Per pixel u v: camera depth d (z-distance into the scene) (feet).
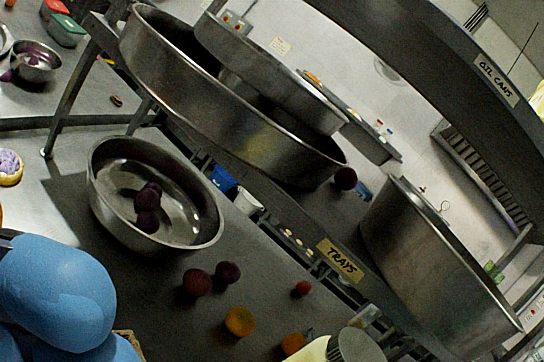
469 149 8.461
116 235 1.946
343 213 1.924
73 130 7.171
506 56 8.300
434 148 9.656
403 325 1.429
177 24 2.306
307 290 3.187
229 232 3.354
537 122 1.100
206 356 1.831
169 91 1.260
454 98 1.799
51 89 2.655
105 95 3.459
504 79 1.132
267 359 2.152
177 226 2.779
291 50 10.549
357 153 10.434
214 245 2.980
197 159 10.355
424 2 1.194
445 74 1.578
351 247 1.517
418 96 9.577
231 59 1.746
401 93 9.732
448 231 2.398
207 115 1.272
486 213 9.324
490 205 9.246
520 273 9.023
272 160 1.418
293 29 10.414
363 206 2.533
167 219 2.783
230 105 1.247
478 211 9.415
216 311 2.272
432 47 1.400
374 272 1.449
